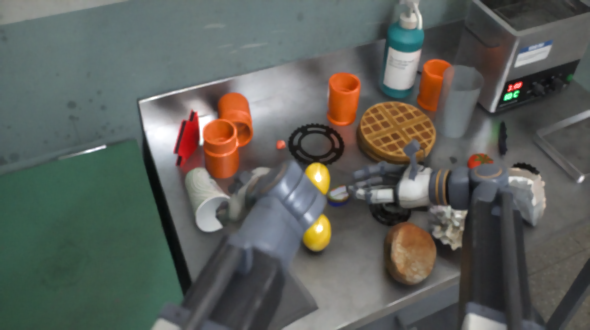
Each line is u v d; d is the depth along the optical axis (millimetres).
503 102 1259
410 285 956
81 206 1029
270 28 1196
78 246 966
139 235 987
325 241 958
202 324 435
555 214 1082
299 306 912
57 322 864
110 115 1156
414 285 957
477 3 1220
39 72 1028
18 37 971
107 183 1071
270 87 1284
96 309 882
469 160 1128
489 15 1189
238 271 506
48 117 1095
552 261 2101
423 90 1267
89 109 1125
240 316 477
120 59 1085
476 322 551
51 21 978
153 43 1094
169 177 1113
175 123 1227
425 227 1047
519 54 1170
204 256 983
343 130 1231
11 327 856
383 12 1310
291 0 1174
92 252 958
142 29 1065
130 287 913
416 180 914
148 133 1201
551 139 1229
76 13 989
